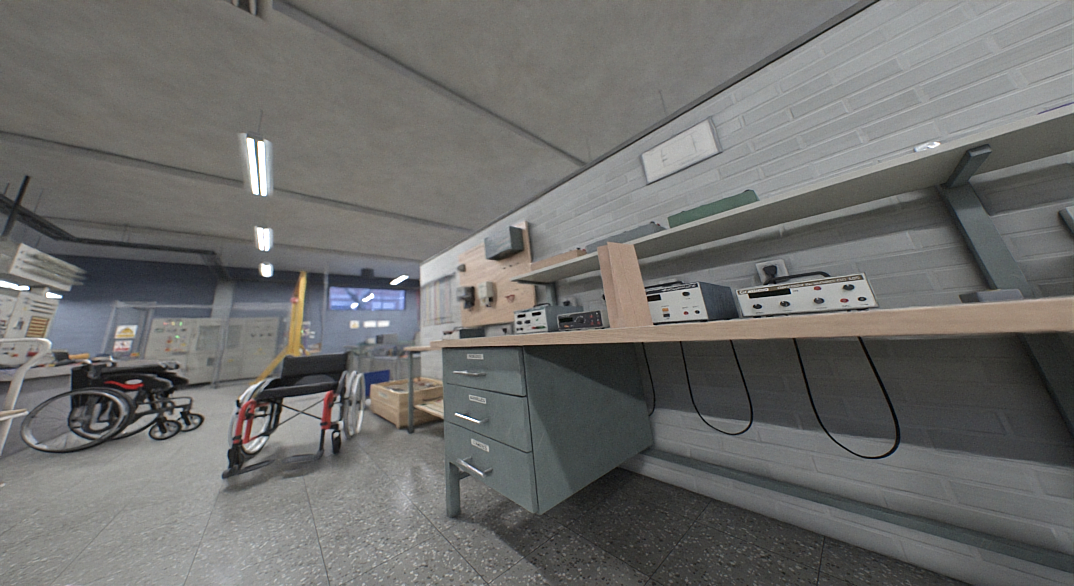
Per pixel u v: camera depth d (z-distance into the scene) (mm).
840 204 809
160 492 1406
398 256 7499
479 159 3649
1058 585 595
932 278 745
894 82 824
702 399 1113
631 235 1120
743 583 709
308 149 3253
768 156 1028
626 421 1069
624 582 735
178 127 2818
